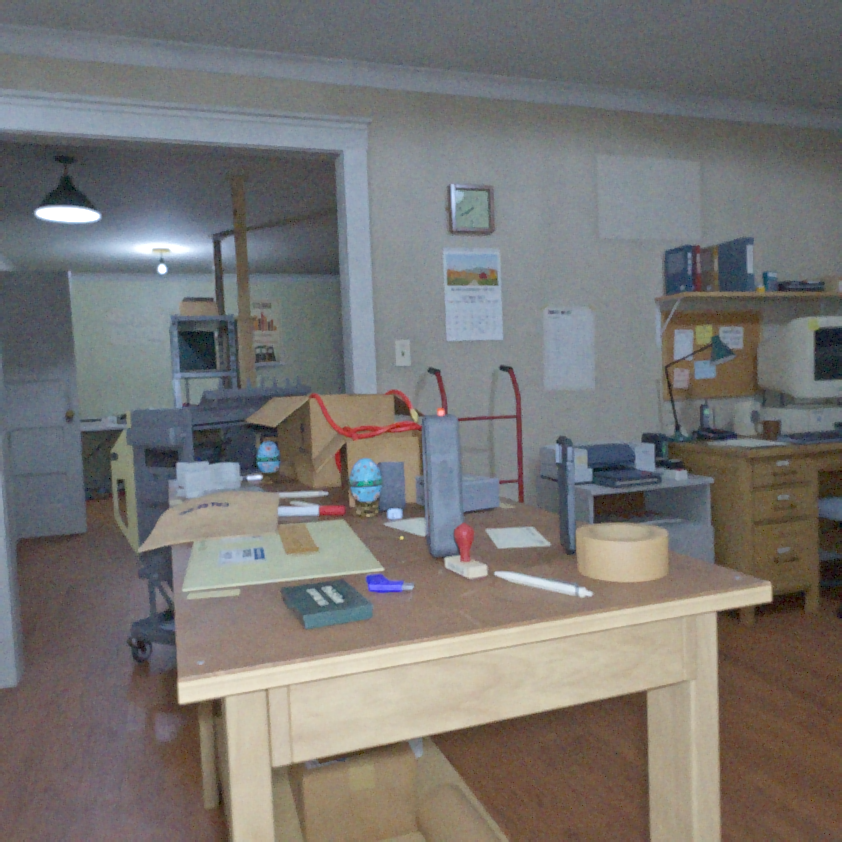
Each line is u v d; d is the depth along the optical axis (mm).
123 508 6907
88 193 4958
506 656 761
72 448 5695
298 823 1451
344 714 707
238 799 688
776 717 2305
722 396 3833
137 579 4301
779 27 2928
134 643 2936
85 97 2780
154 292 8601
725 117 3774
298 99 3074
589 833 1766
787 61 3261
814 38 3040
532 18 2770
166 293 8645
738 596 819
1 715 2549
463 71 3225
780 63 3280
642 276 3662
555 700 783
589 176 3540
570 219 3516
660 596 797
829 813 1805
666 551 875
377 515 1331
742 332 3864
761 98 3702
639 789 1941
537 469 3515
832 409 3481
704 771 865
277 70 3029
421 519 1283
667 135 3675
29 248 6747
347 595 795
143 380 8603
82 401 8399
